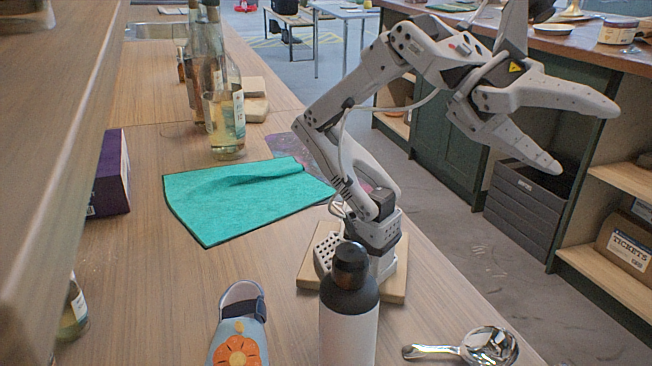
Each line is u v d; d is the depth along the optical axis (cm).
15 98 23.7
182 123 105.4
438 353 46.3
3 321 11.1
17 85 25.7
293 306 52.9
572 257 185.8
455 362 46.3
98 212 69.2
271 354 46.9
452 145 245.7
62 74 27.9
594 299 181.8
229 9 909.9
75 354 47.4
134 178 81.1
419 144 277.7
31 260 12.6
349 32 704.0
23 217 14.0
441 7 248.7
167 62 155.9
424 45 35.5
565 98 30.2
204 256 61.2
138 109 113.4
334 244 58.3
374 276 50.8
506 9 37.5
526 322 173.0
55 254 14.7
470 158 231.0
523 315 176.1
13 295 11.3
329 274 39.4
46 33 38.5
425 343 48.3
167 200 73.8
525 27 34.7
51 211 15.0
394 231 49.6
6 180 16.0
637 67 142.8
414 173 281.0
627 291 169.1
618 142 169.8
